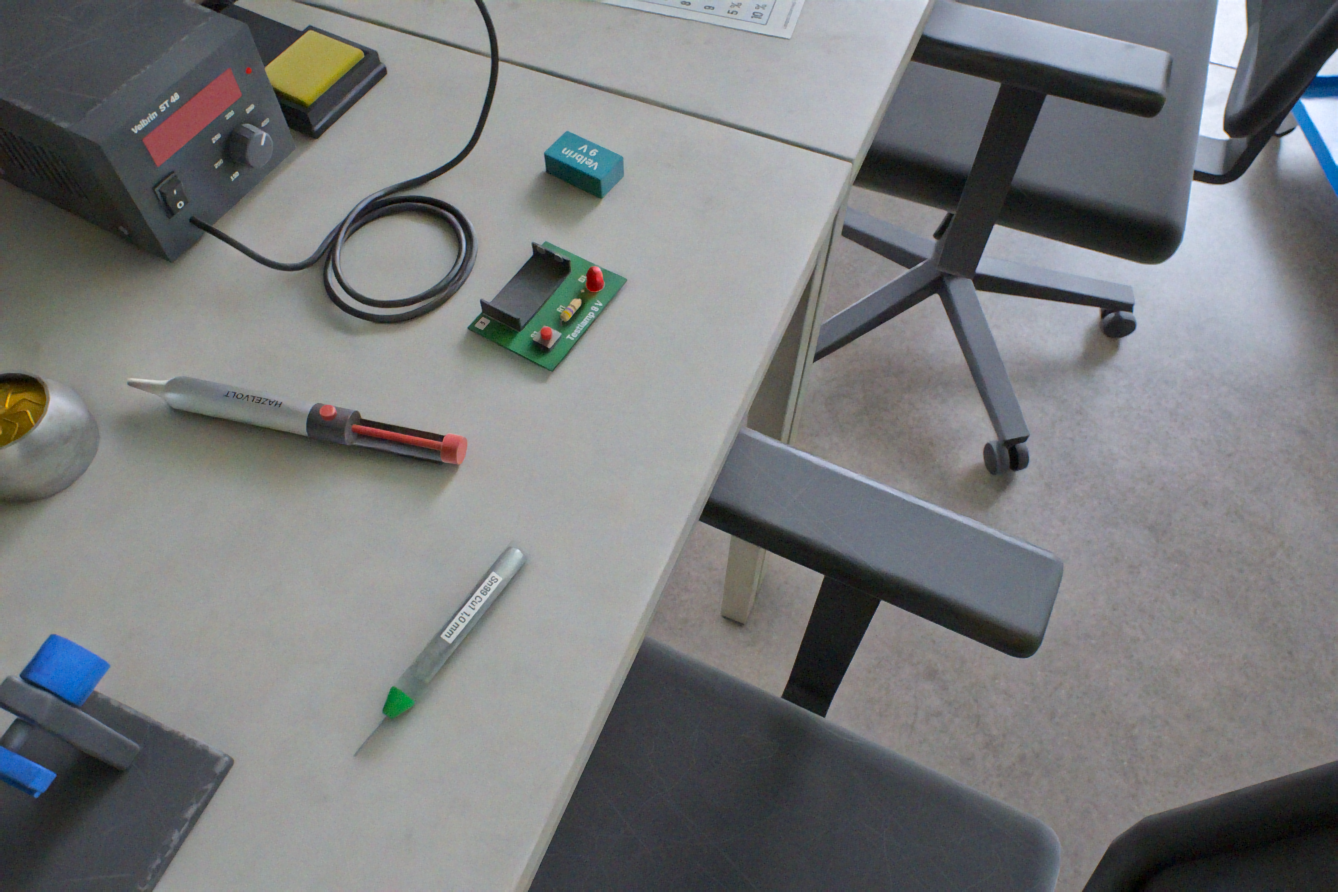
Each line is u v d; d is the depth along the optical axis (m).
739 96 0.691
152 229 0.573
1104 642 1.272
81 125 0.526
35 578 0.498
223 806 0.441
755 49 0.717
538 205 0.635
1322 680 1.247
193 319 0.585
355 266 0.607
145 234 0.583
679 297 0.595
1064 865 1.131
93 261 0.608
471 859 0.430
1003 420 1.350
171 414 0.550
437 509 0.519
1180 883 0.533
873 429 1.440
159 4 0.580
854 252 1.619
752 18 0.735
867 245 1.515
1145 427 1.444
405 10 0.739
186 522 0.515
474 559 0.505
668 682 0.749
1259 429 1.443
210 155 0.588
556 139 0.667
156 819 0.426
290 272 0.604
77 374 0.563
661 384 0.562
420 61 0.708
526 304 0.584
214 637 0.482
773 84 0.697
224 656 0.477
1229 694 1.237
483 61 0.709
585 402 0.555
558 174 0.643
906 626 1.282
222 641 0.481
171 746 0.443
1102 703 1.230
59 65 0.551
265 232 0.621
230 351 0.573
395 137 0.667
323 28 0.728
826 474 0.611
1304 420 1.452
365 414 0.550
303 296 0.594
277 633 0.483
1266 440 1.434
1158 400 1.469
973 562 0.580
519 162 0.655
